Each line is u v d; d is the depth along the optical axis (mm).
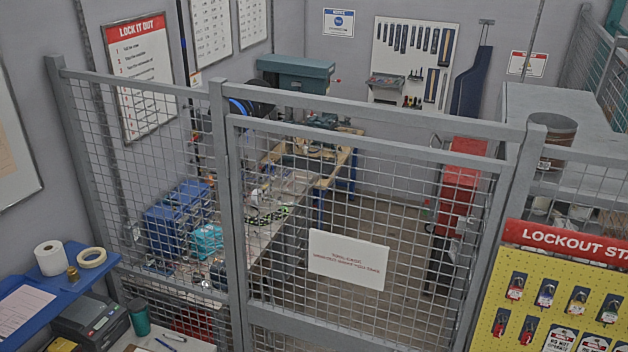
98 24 1959
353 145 1439
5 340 1464
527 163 1272
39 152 1807
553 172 1471
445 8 3721
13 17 1601
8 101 1624
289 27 3883
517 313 1499
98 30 1965
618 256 1303
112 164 2188
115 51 2074
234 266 1910
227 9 2895
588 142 1693
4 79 1594
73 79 1892
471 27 3719
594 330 1427
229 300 2029
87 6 1887
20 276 1766
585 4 3323
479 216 2219
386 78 4087
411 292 3641
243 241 1837
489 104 3957
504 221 1380
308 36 4244
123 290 2333
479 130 1281
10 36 1604
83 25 1859
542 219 1910
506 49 3705
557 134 1403
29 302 1684
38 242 1887
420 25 3833
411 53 3968
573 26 3467
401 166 4540
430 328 3321
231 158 1640
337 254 1673
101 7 1956
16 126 1671
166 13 2360
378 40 4016
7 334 1554
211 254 2604
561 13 3454
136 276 2211
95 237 2161
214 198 3052
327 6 4051
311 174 3458
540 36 3576
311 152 3986
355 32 4072
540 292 1419
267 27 3465
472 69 3841
